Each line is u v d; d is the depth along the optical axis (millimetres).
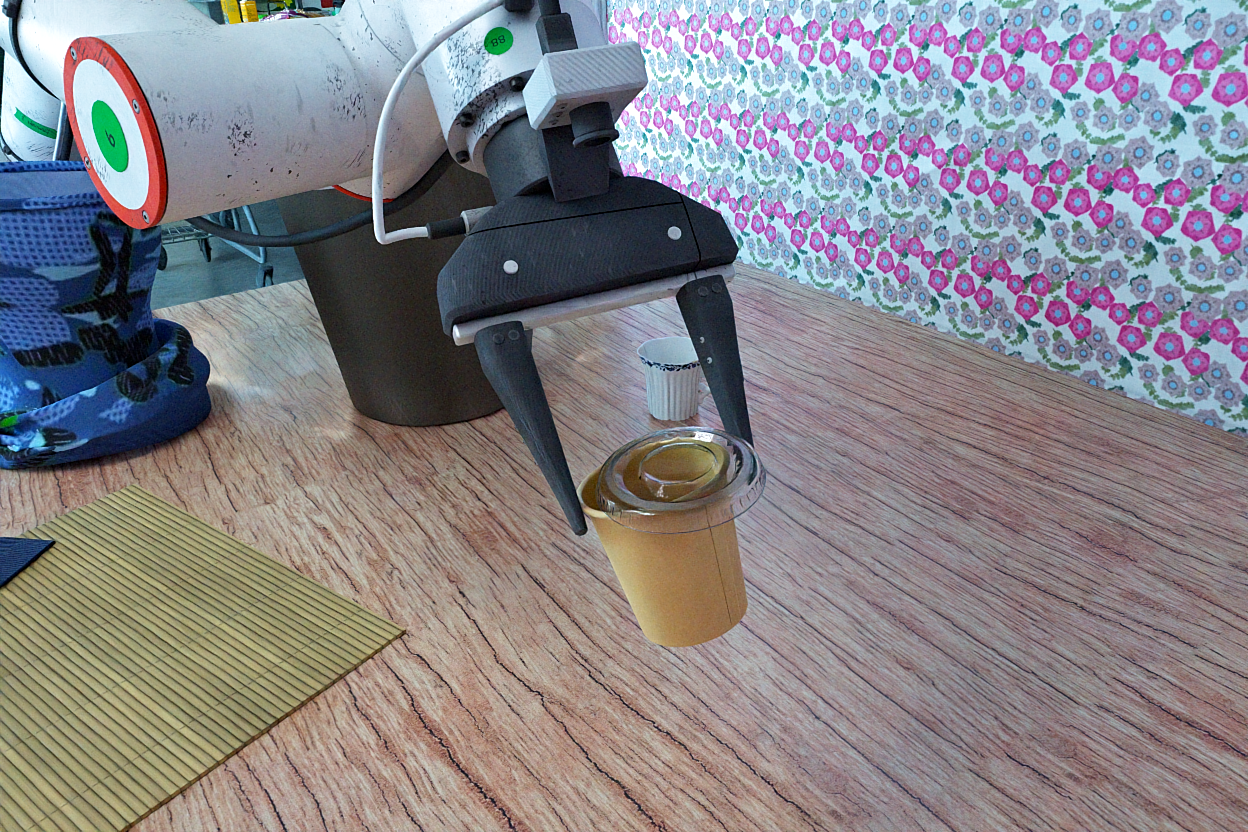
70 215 714
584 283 371
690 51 1193
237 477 761
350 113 442
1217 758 471
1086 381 865
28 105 831
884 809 450
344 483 747
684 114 1237
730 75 1144
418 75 439
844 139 1023
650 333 1012
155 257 798
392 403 820
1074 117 806
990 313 930
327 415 859
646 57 1270
